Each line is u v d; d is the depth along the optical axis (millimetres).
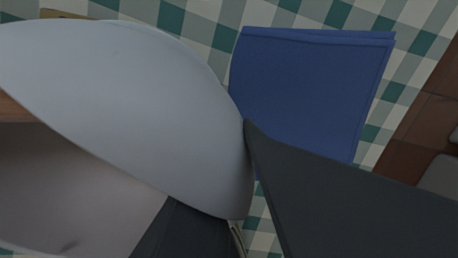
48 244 134
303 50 295
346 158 360
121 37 77
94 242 145
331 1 289
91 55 67
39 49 65
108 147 65
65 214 146
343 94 327
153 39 87
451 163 1338
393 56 327
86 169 156
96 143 64
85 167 156
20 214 131
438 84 1257
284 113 321
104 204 159
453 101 1307
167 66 76
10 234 125
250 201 102
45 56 64
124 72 67
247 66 290
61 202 147
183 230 75
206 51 279
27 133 133
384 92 343
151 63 73
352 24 303
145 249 67
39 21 77
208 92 82
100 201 158
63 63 64
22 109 82
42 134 138
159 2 256
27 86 61
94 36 73
